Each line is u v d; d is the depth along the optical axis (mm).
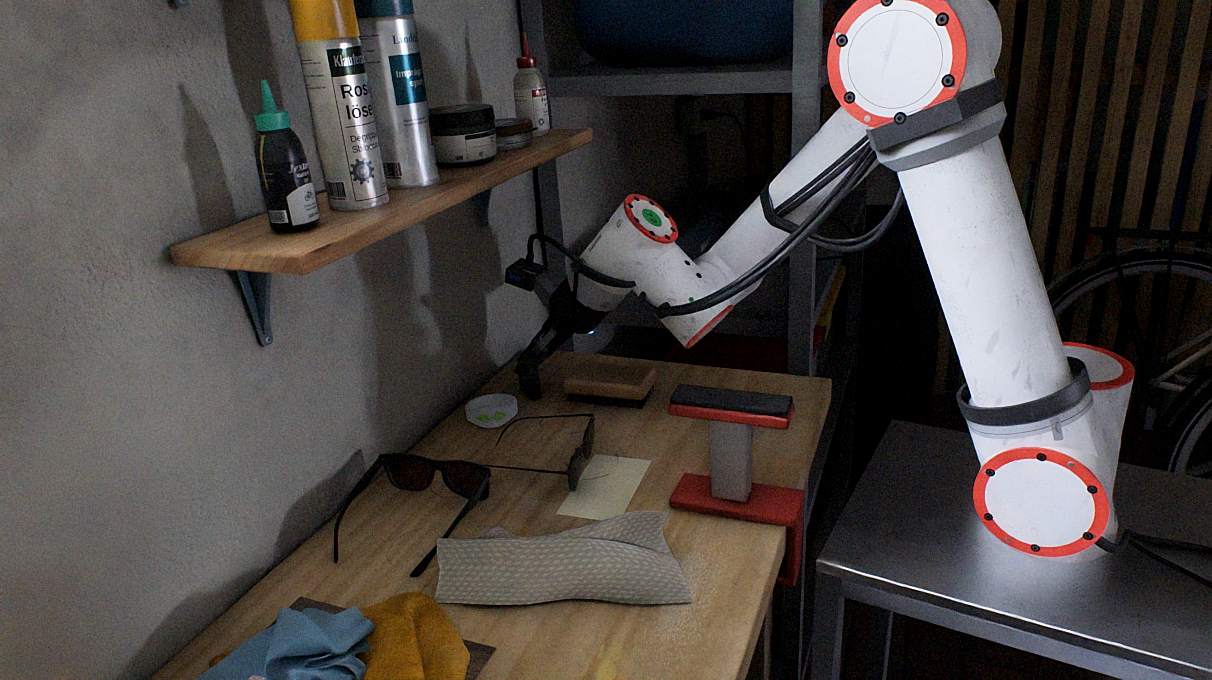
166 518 723
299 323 858
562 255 1362
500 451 1035
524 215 1308
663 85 1186
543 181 1319
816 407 1089
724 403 834
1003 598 839
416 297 1059
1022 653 1788
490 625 746
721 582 781
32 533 608
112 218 646
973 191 689
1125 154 2805
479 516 907
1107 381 821
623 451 1016
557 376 1229
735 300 1030
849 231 1684
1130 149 2794
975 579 869
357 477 969
